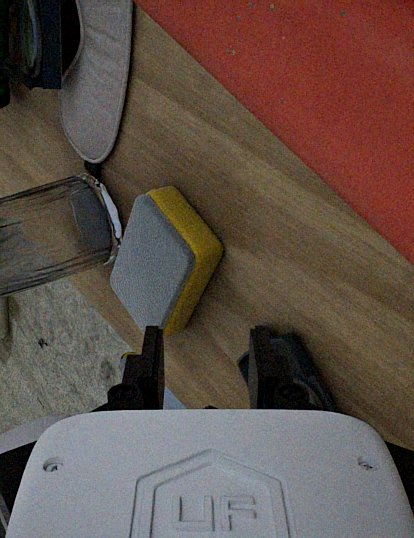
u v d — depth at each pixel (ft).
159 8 0.315
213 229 1.343
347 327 1.117
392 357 1.055
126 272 1.488
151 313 1.451
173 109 1.329
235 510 0.463
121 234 1.670
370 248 1.023
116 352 7.598
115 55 1.402
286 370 0.758
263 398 0.710
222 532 0.449
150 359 0.732
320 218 1.090
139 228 1.380
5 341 11.132
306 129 0.261
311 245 1.127
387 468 0.517
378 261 1.018
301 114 0.260
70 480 0.498
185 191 1.383
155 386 0.709
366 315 1.073
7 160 2.149
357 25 0.231
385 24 0.227
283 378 0.742
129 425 0.558
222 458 0.516
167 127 1.365
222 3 0.277
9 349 11.085
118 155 1.562
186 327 1.550
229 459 0.520
